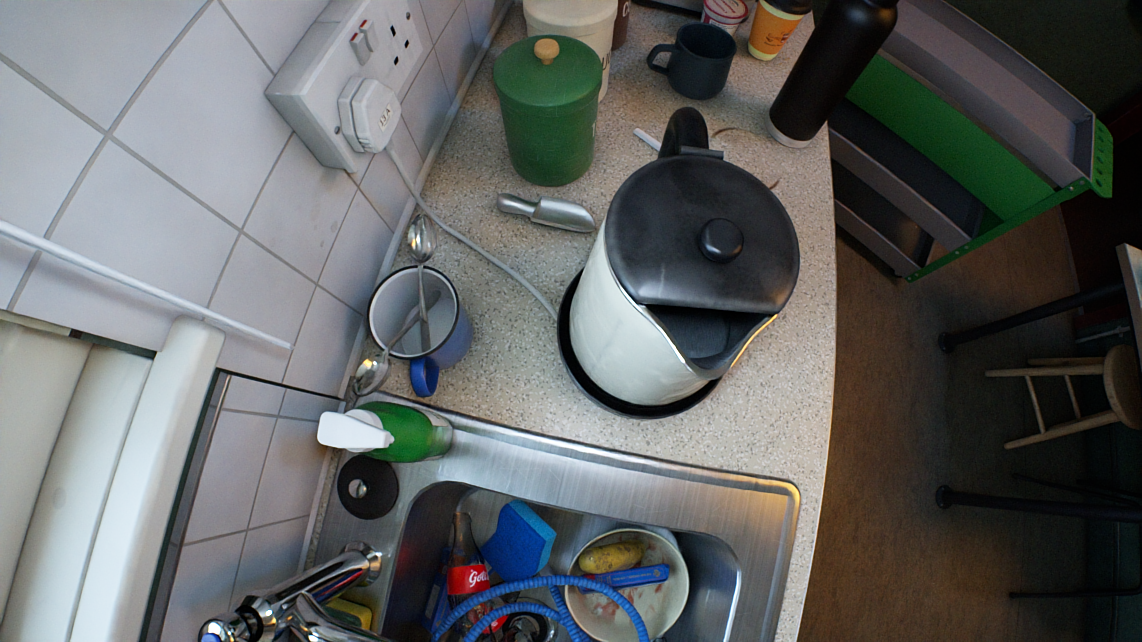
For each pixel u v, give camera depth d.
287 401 0.318
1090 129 0.760
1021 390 1.318
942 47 0.876
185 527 0.217
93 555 0.158
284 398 0.313
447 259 0.461
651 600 0.483
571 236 0.469
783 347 0.435
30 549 0.156
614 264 0.224
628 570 0.463
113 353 0.191
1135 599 0.897
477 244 0.466
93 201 0.141
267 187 0.250
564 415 0.414
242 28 0.191
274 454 0.307
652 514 0.384
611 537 0.503
